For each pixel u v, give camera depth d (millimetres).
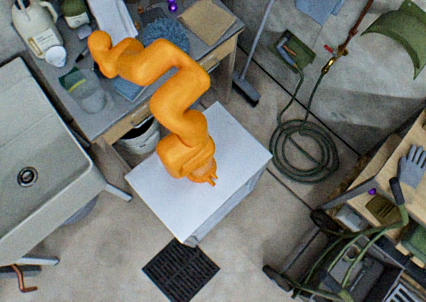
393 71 1680
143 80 841
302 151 2223
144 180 1174
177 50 892
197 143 923
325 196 2103
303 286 1481
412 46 1265
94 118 1172
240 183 1278
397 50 1589
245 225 1872
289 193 2056
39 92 1282
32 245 1098
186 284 1595
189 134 850
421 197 1335
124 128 1304
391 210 1586
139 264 1583
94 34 1008
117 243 1607
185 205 1170
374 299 1527
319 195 2097
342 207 1977
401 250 1503
